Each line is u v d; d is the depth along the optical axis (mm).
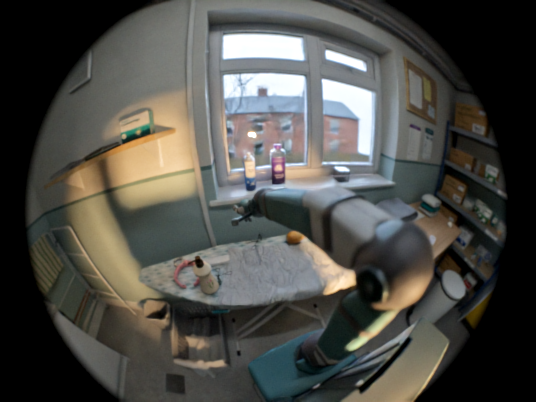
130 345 834
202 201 846
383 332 976
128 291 1097
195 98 608
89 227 737
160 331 1075
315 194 221
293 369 339
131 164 669
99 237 795
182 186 801
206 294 594
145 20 271
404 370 102
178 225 899
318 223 210
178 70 510
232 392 682
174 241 943
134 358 733
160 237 909
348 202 199
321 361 249
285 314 1342
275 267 716
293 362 361
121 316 1078
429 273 95
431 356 96
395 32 412
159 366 756
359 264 145
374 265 124
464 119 635
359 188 995
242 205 593
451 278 670
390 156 1011
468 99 564
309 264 718
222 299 576
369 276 128
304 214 234
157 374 681
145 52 392
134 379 550
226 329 1207
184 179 786
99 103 435
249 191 933
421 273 95
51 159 411
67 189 560
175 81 536
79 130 447
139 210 798
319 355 246
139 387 504
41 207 484
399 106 767
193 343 1035
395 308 112
